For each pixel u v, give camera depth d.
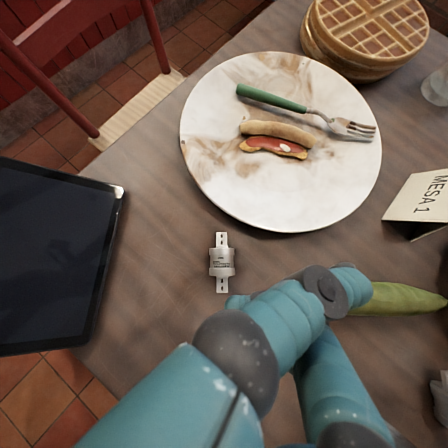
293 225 0.194
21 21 0.770
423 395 0.184
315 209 0.204
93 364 0.176
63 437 0.751
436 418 0.174
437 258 0.216
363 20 0.247
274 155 0.226
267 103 0.231
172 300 0.192
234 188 0.207
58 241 0.170
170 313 0.189
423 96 0.269
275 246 0.210
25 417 0.758
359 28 0.238
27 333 0.151
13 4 0.728
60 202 0.174
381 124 0.254
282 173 0.221
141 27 1.135
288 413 0.175
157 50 0.540
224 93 0.235
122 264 0.197
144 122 0.236
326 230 0.217
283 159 0.225
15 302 0.150
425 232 0.200
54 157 1.012
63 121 1.062
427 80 0.276
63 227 0.173
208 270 0.200
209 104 0.228
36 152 1.013
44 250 0.164
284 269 0.204
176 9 1.223
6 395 0.773
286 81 0.246
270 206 0.204
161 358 0.180
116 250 0.200
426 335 0.197
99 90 1.120
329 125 0.227
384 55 0.231
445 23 0.955
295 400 0.178
